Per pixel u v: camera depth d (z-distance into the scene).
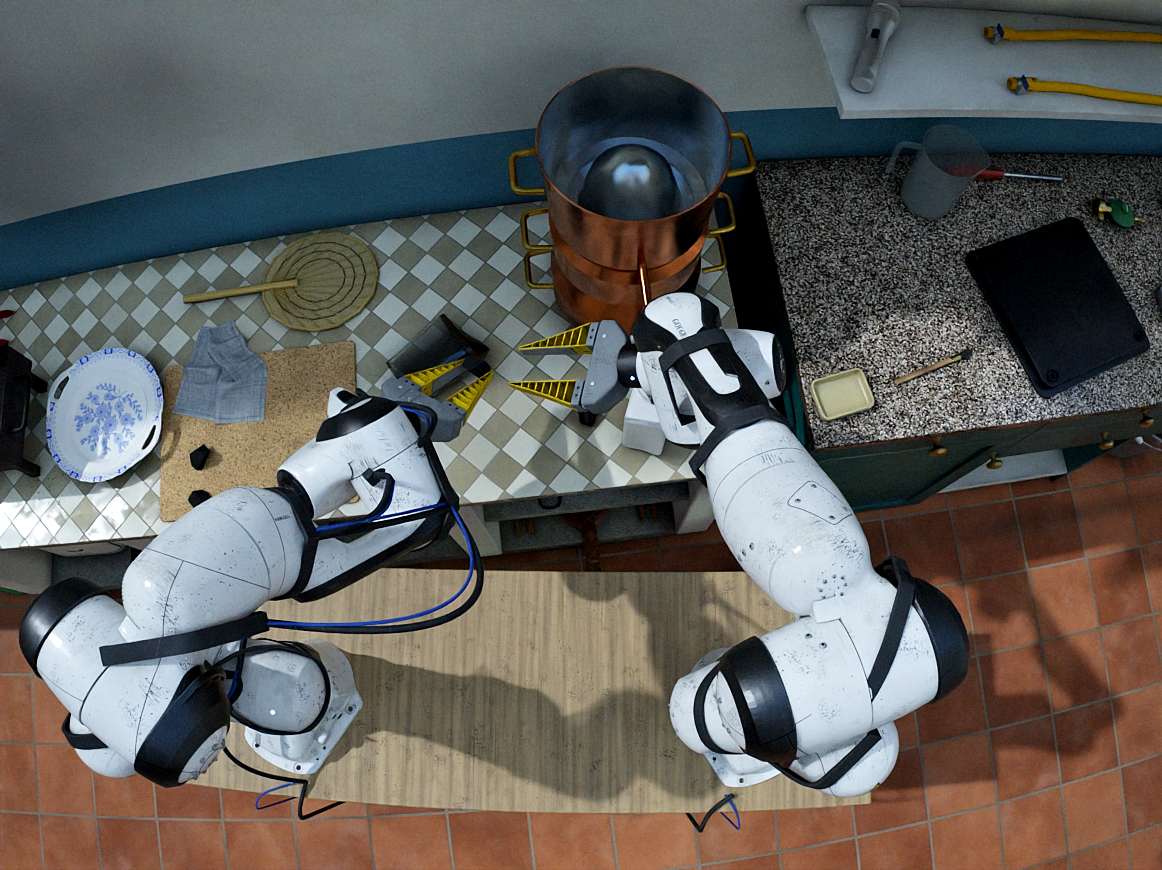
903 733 1.970
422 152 1.347
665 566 2.108
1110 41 1.093
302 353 1.442
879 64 1.036
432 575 1.352
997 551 2.105
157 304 1.483
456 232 1.515
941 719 1.977
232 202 1.392
